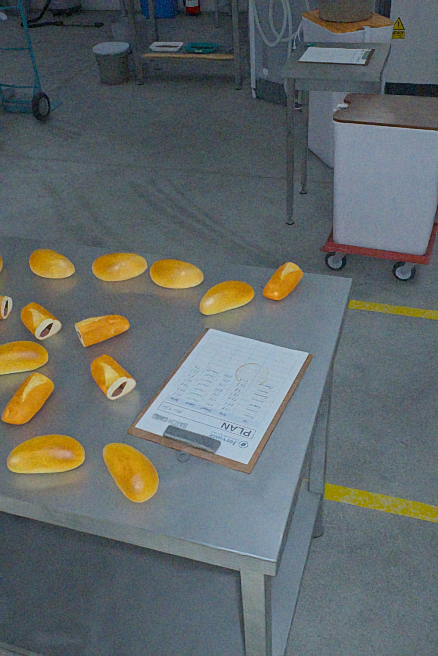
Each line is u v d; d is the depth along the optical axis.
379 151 2.544
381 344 2.578
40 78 5.480
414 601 1.751
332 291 1.408
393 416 2.276
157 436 1.105
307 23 3.605
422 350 2.536
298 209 3.468
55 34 6.570
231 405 1.150
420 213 2.645
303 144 3.428
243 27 6.371
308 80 2.885
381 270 2.979
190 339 1.308
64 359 1.282
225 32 6.267
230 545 0.939
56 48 6.168
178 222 3.433
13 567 1.674
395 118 2.495
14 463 1.044
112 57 5.092
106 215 3.538
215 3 6.301
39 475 1.059
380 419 2.268
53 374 1.249
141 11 7.084
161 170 3.942
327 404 1.582
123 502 1.008
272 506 0.986
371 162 2.584
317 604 1.760
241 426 1.110
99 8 7.279
